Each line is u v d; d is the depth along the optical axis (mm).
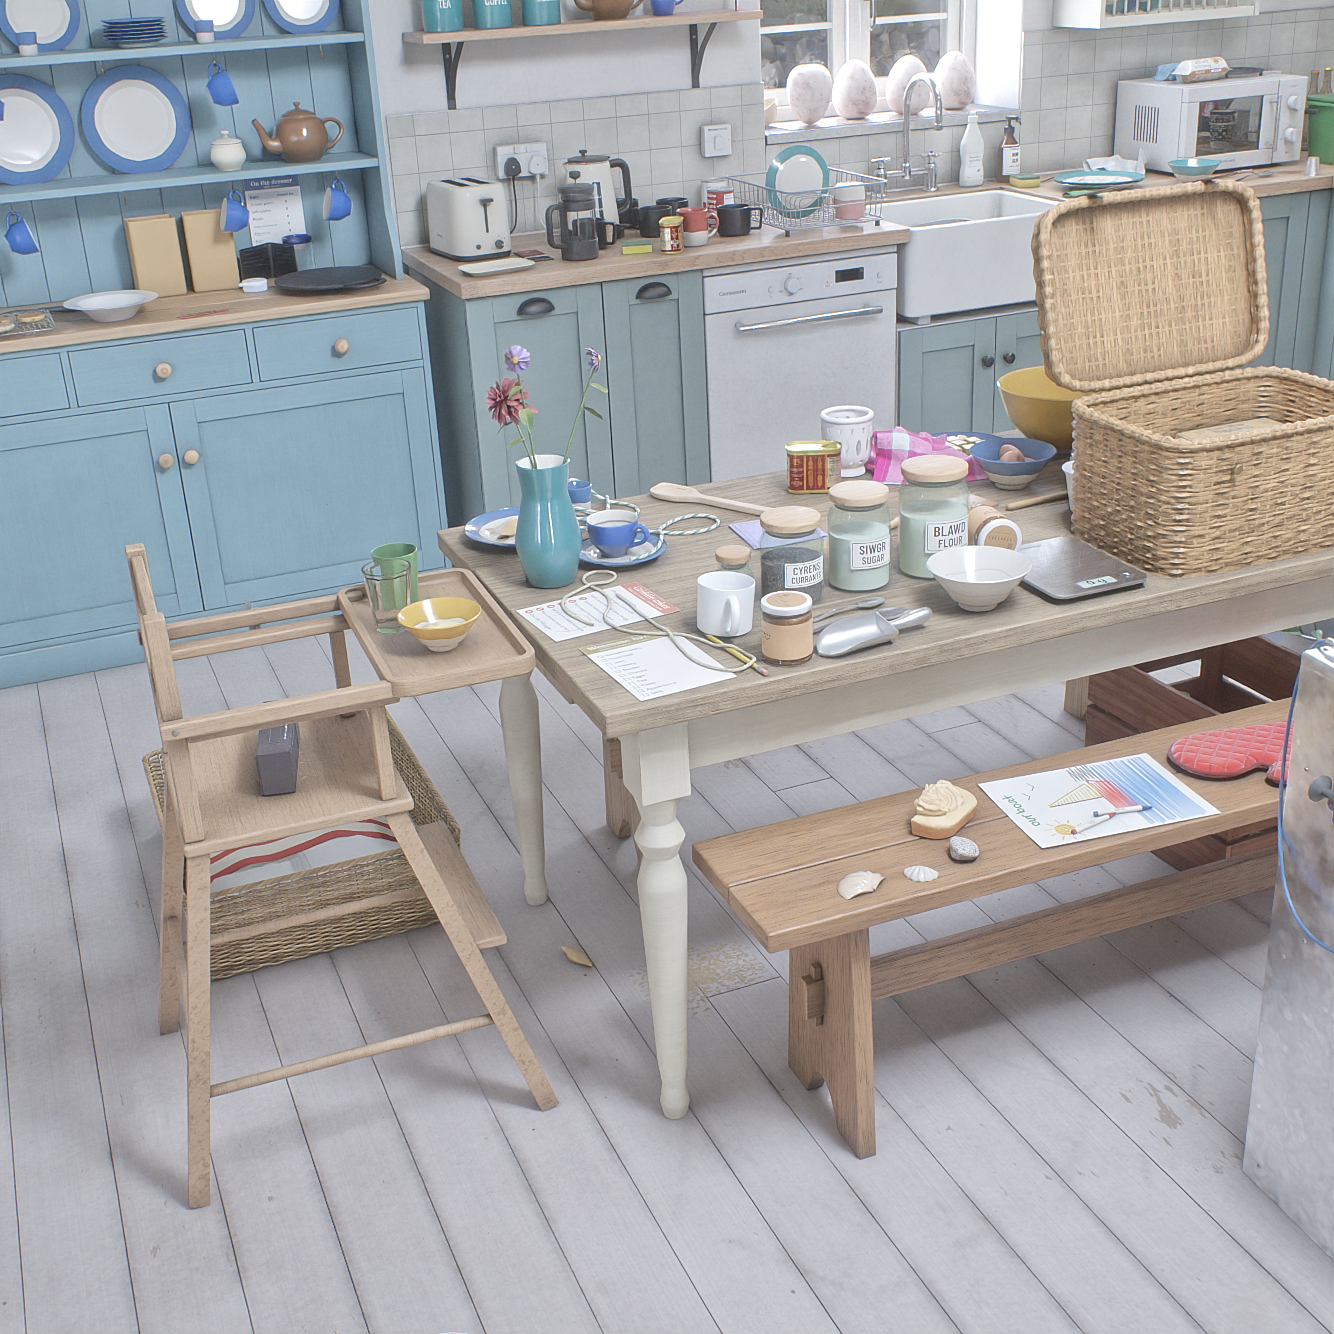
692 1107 2628
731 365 4594
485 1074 2730
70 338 4023
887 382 4803
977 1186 2434
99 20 4200
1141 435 2524
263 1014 2915
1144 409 2777
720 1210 2415
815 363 4692
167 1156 2583
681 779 2353
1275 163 5369
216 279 4418
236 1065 2785
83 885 3350
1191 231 2800
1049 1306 2219
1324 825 2121
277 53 4387
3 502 4125
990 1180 2444
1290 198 5106
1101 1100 2595
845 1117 2516
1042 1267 2283
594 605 2578
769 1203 2423
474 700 4070
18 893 3334
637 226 4744
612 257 4425
